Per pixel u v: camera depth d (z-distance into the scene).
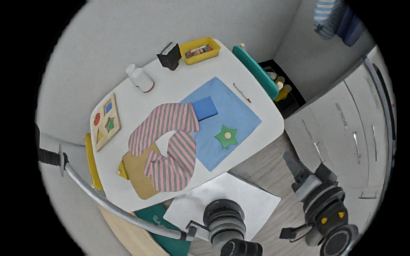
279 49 0.816
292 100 0.974
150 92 0.388
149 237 0.348
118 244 0.260
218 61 0.425
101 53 0.212
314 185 0.102
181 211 0.427
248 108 0.378
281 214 0.728
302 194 0.110
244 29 0.503
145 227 0.162
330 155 0.426
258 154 0.856
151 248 0.322
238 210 0.396
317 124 0.475
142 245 0.320
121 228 0.335
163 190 0.299
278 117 0.375
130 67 0.303
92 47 0.153
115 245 0.227
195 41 0.407
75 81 0.176
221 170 0.332
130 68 0.302
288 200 0.760
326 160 0.466
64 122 0.210
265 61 0.962
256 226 0.410
